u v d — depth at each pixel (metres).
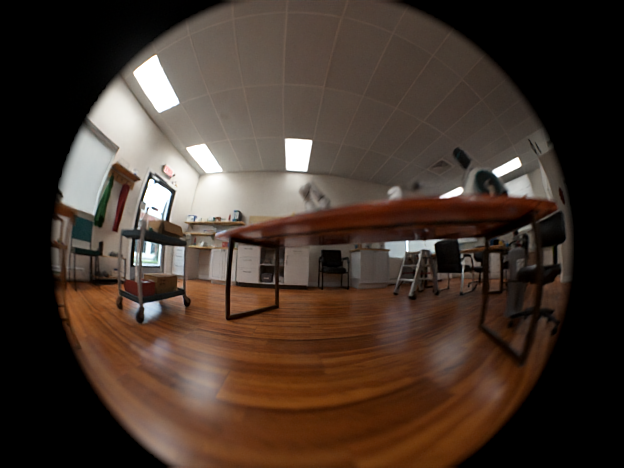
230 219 3.358
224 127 2.065
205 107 1.468
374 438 0.176
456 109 1.071
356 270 3.402
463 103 0.871
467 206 0.358
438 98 1.070
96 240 0.647
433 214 0.493
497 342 0.328
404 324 1.058
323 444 0.180
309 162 3.436
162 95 0.779
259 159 3.249
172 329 0.664
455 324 0.810
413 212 0.505
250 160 3.251
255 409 0.299
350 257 3.788
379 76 1.095
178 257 2.719
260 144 2.724
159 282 0.889
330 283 3.635
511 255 0.564
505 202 0.245
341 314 1.469
